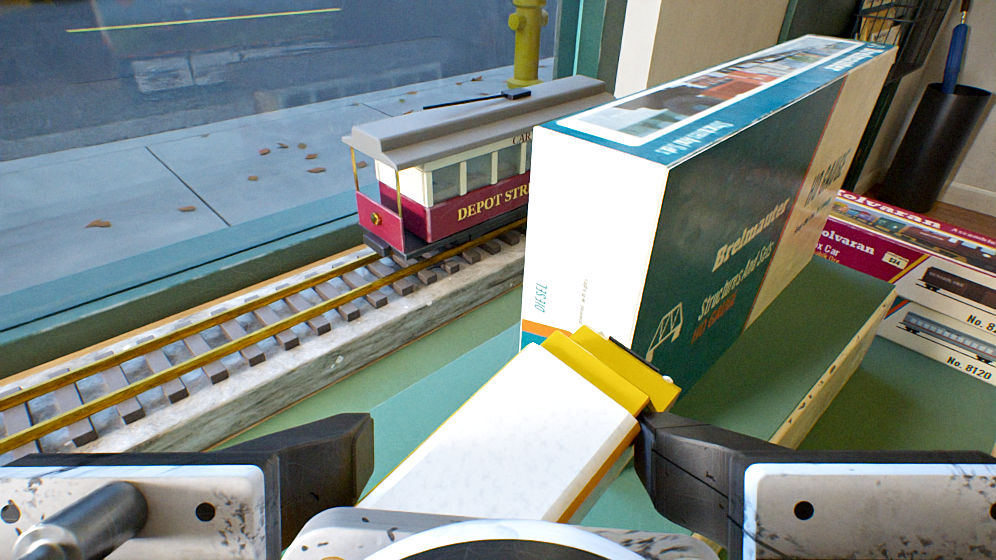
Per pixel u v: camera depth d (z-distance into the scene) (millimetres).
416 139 520
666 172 209
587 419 145
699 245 272
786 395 382
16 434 390
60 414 406
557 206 255
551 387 152
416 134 519
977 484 81
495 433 142
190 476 82
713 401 375
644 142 230
